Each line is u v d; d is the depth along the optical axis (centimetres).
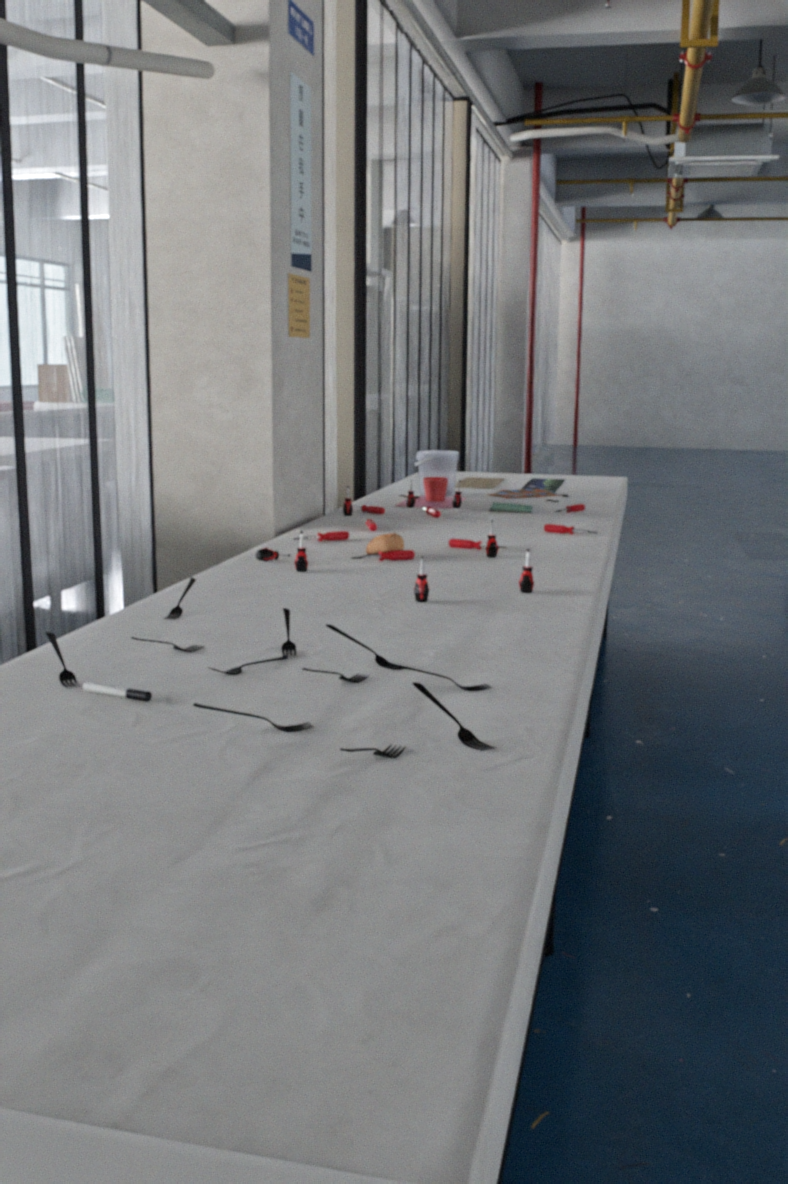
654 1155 190.8
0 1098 85.5
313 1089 87.4
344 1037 94.4
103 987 101.4
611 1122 199.5
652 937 265.7
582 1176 185.8
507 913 116.2
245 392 376.7
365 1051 92.4
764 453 1756.0
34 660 212.4
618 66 991.8
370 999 100.1
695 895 287.0
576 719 182.4
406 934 111.8
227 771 156.0
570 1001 238.5
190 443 384.8
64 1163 77.9
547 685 199.3
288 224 380.6
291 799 146.3
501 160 1086.5
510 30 712.4
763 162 965.2
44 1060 90.4
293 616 251.4
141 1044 93.1
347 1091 87.2
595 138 1076.8
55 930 111.5
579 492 500.1
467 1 714.8
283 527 393.0
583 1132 196.8
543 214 1507.1
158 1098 85.9
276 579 294.1
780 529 936.1
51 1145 79.9
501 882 123.3
